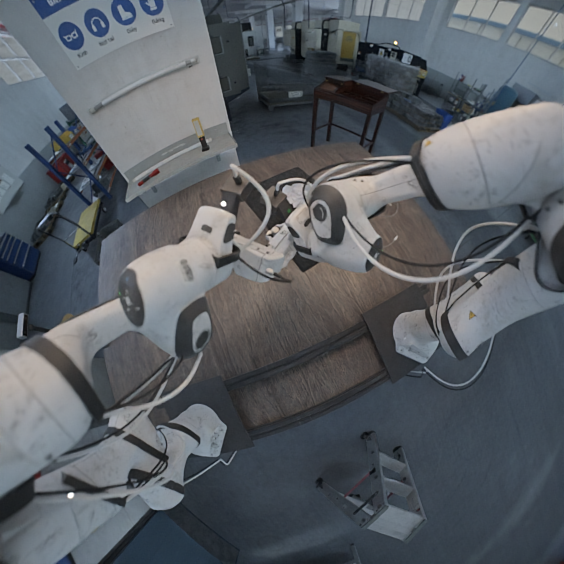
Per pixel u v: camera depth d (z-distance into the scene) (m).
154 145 0.807
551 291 0.106
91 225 1.789
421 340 0.504
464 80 3.544
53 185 2.799
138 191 0.840
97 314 0.186
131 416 0.250
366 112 1.376
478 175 0.108
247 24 6.136
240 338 0.695
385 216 0.854
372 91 1.340
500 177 0.090
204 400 0.578
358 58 3.367
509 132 0.063
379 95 1.335
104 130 0.519
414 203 0.894
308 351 0.638
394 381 0.581
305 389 0.632
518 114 0.052
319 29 3.078
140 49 0.293
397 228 0.835
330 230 0.323
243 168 0.989
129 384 0.621
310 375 0.648
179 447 0.317
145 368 0.650
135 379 0.631
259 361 0.668
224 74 1.611
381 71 2.530
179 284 0.212
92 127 0.458
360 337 0.685
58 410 0.063
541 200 0.080
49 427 0.051
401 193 0.291
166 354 0.673
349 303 0.727
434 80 4.801
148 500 0.161
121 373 0.635
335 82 1.368
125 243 0.862
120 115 0.511
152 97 0.534
